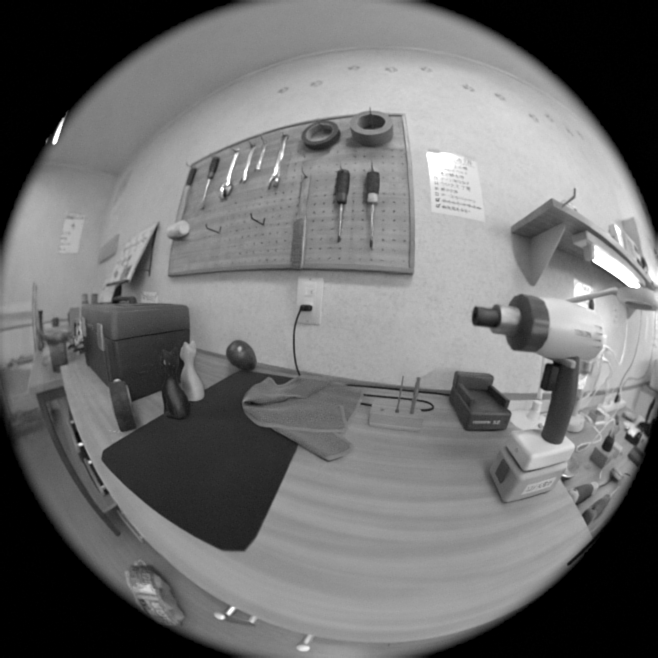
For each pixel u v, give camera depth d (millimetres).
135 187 829
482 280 419
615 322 230
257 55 362
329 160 465
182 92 465
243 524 124
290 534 126
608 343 256
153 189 740
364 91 413
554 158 243
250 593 55
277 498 169
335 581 78
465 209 407
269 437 274
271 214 525
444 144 388
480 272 418
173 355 268
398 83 371
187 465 178
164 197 703
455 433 294
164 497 119
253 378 495
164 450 187
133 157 881
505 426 270
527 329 123
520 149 300
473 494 156
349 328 522
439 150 397
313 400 409
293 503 166
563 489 86
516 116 253
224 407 336
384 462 239
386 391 487
